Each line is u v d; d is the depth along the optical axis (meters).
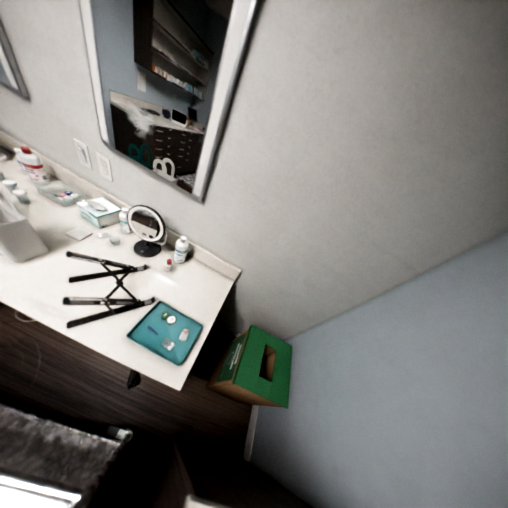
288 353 0.857
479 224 0.423
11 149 0.702
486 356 0.341
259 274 0.808
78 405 0.724
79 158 0.650
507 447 0.263
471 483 0.274
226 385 0.742
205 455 0.606
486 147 0.330
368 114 0.356
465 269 0.458
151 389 0.895
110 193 0.737
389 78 0.312
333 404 0.606
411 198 0.434
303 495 0.514
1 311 0.796
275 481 0.623
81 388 0.766
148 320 0.539
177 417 0.866
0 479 0.244
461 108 0.307
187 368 0.502
